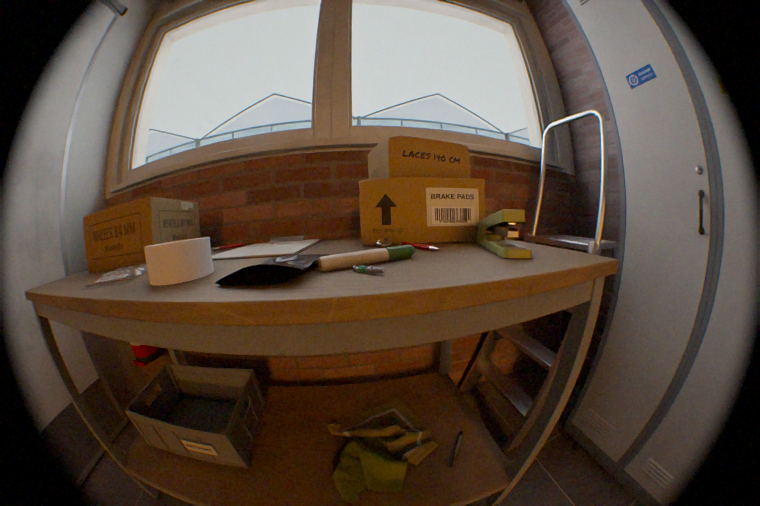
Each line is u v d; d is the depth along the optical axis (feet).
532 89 2.853
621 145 1.240
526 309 0.724
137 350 1.884
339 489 1.185
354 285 0.645
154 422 1.009
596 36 0.891
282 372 2.825
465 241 1.572
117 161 1.852
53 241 0.800
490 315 0.698
